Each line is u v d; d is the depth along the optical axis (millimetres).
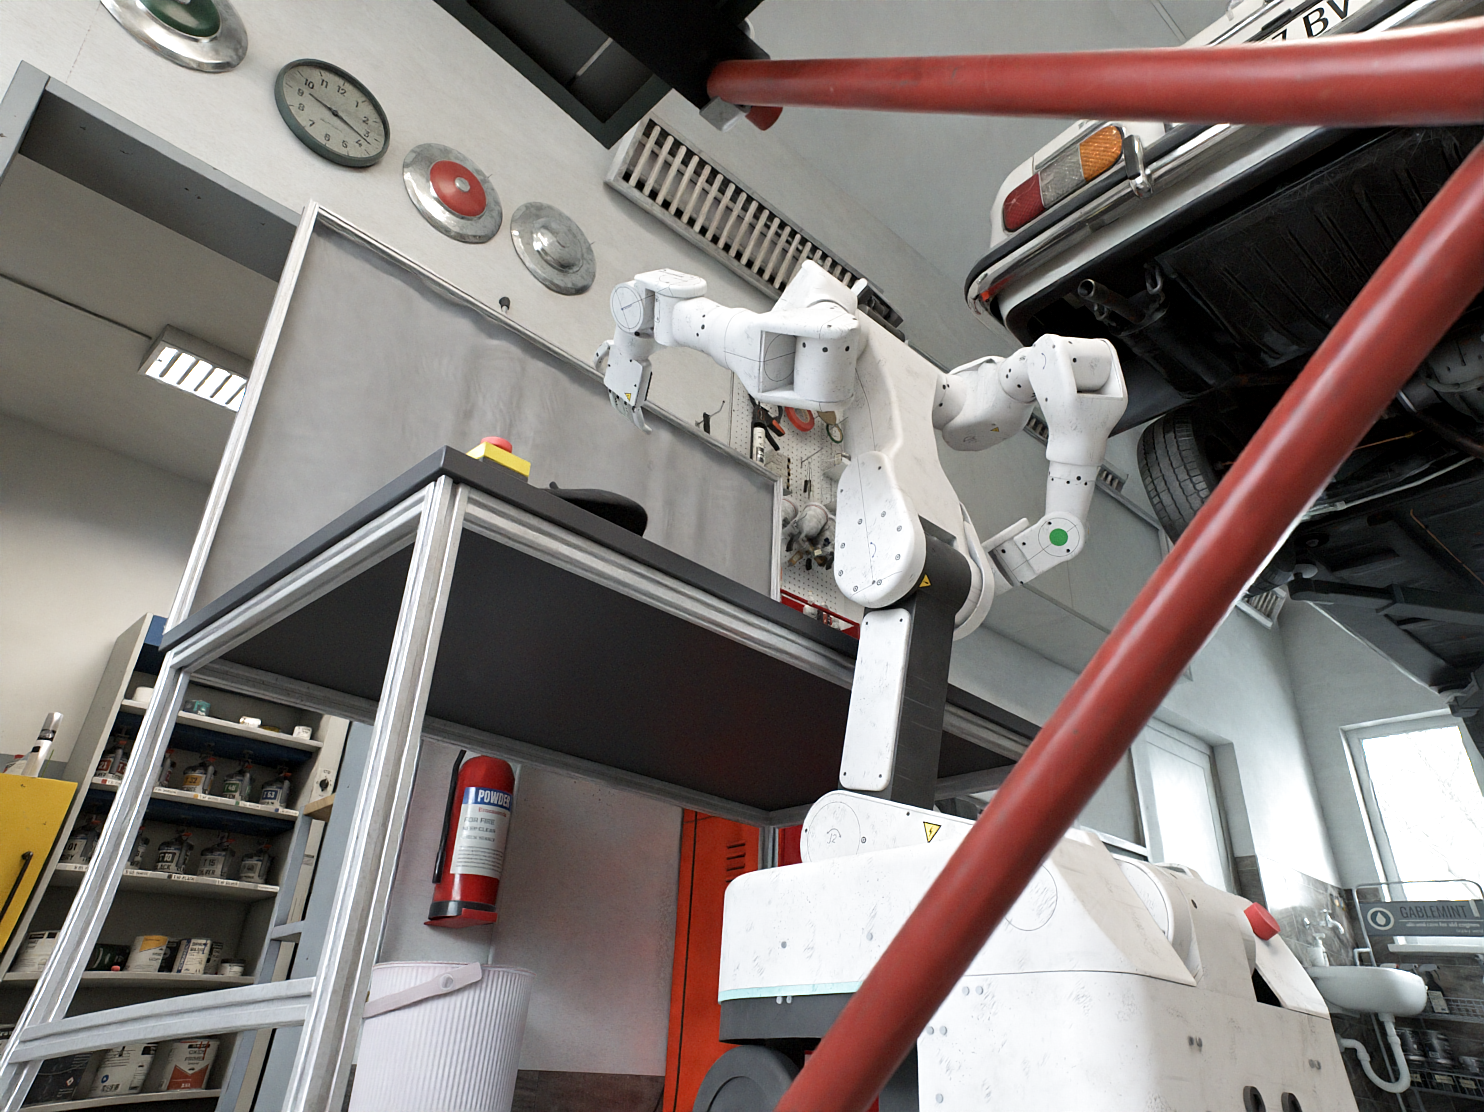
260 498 1934
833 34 4483
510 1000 1984
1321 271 2489
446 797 2625
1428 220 347
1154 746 5785
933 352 5207
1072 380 1663
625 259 3779
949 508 1692
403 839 2484
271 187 2851
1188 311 2828
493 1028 1940
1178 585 362
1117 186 2501
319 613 1558
